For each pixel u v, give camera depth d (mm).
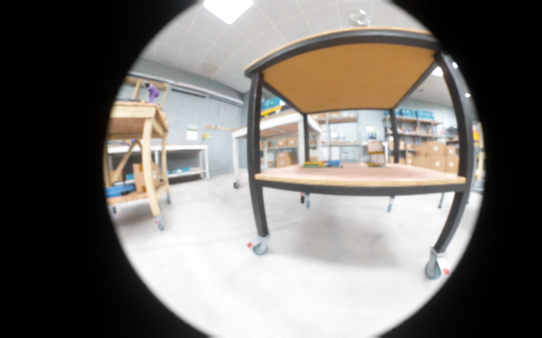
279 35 1071
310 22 757
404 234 285
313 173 318
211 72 1639
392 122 489
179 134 1513
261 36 1034
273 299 145
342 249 349
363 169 348
